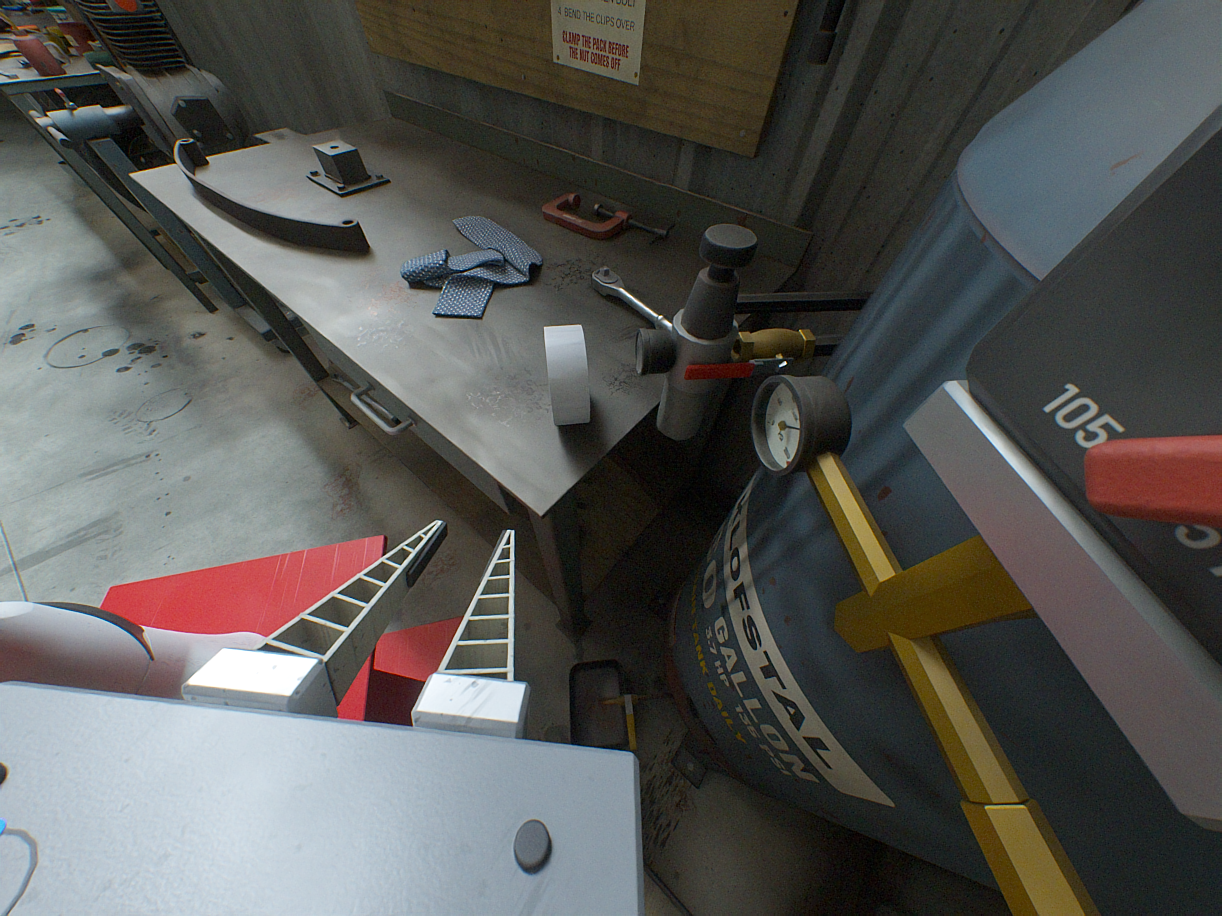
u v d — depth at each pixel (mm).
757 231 703
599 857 65
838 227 660
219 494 1341
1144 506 54
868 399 237
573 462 430
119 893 55
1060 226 139
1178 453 51
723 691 531
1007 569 87
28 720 71
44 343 1771
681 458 1201
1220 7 129
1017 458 85
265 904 55
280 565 514
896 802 296
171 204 773
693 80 615
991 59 460
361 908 56
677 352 348
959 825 249
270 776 68
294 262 659
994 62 460
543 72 766
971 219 180
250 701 86
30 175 2849
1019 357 78
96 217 2499
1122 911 192
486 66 840
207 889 56
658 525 1323
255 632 465
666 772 934
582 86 734
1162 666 65
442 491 1104
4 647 237
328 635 110
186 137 1311
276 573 508
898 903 770
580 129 851
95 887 55
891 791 292
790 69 579
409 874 60
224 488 1356
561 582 686
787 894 821
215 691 86
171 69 1261
